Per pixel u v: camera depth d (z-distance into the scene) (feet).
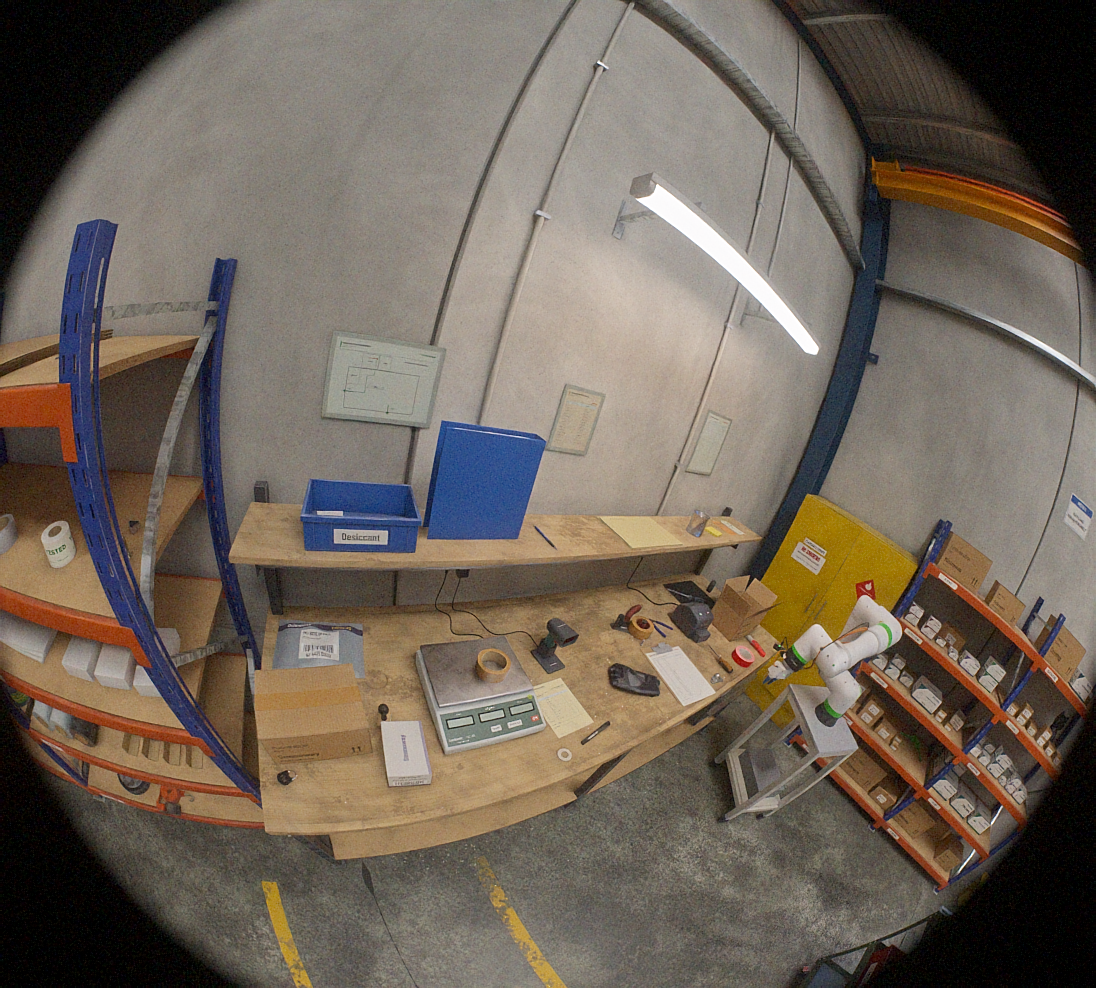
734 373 5.096
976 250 2.748
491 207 2.561
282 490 2.827
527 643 4.208
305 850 2.317
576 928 2.324
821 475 8.022
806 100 2.839
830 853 3.001
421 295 2.711
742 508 7.237
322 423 2.788
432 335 2.973
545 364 3.598
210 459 2.286
